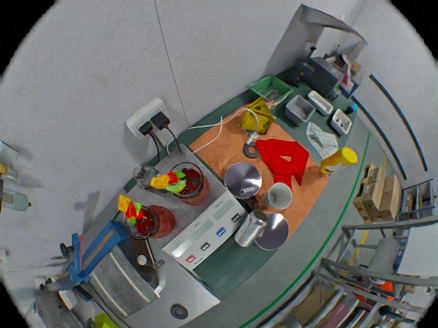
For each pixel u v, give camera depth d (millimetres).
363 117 1641
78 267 274
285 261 1148
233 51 378
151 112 334
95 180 359
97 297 343
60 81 94
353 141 1563
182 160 431
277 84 629
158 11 127
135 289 336
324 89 642
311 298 838
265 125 536
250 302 1029
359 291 446
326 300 679
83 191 332
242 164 516
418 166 798
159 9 123
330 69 542
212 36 276
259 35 359
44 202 184
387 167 1494
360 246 1049
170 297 394
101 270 340
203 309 386
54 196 219
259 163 541
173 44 234
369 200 1048
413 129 686
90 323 242
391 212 782
